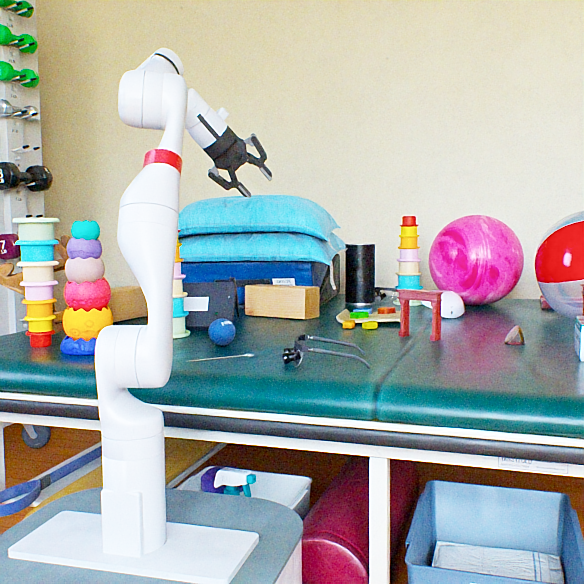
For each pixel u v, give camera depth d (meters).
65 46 3.283
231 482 1.474
